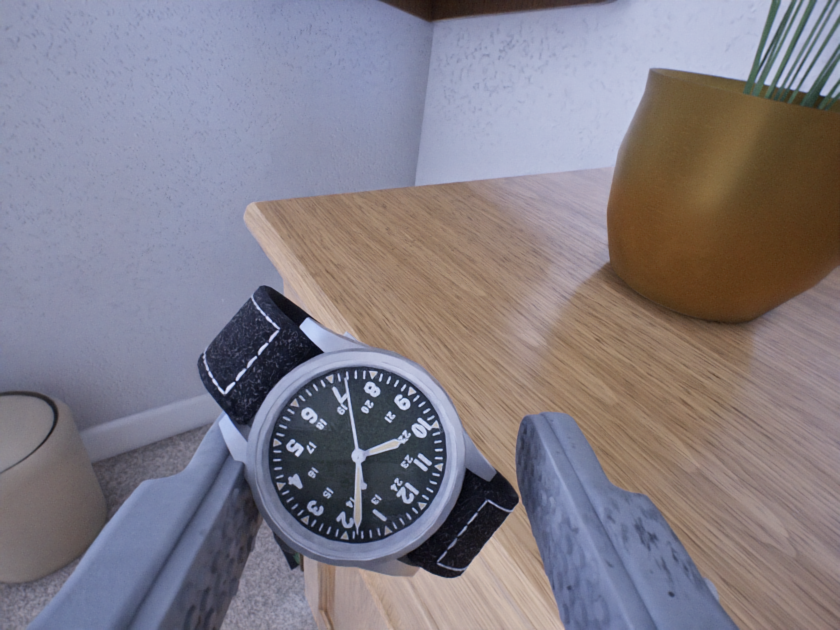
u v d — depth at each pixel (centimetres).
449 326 24.0
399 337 22.6
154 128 67.2
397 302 25.2
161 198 73.0
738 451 19.4
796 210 21.2
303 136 80.5
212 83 68.2
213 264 84.3
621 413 20.3
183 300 85.0
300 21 70.2
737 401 22.1
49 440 65.5
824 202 20.9
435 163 92.5
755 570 15.0
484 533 8.5
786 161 20.5
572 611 6.9
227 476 7.1
